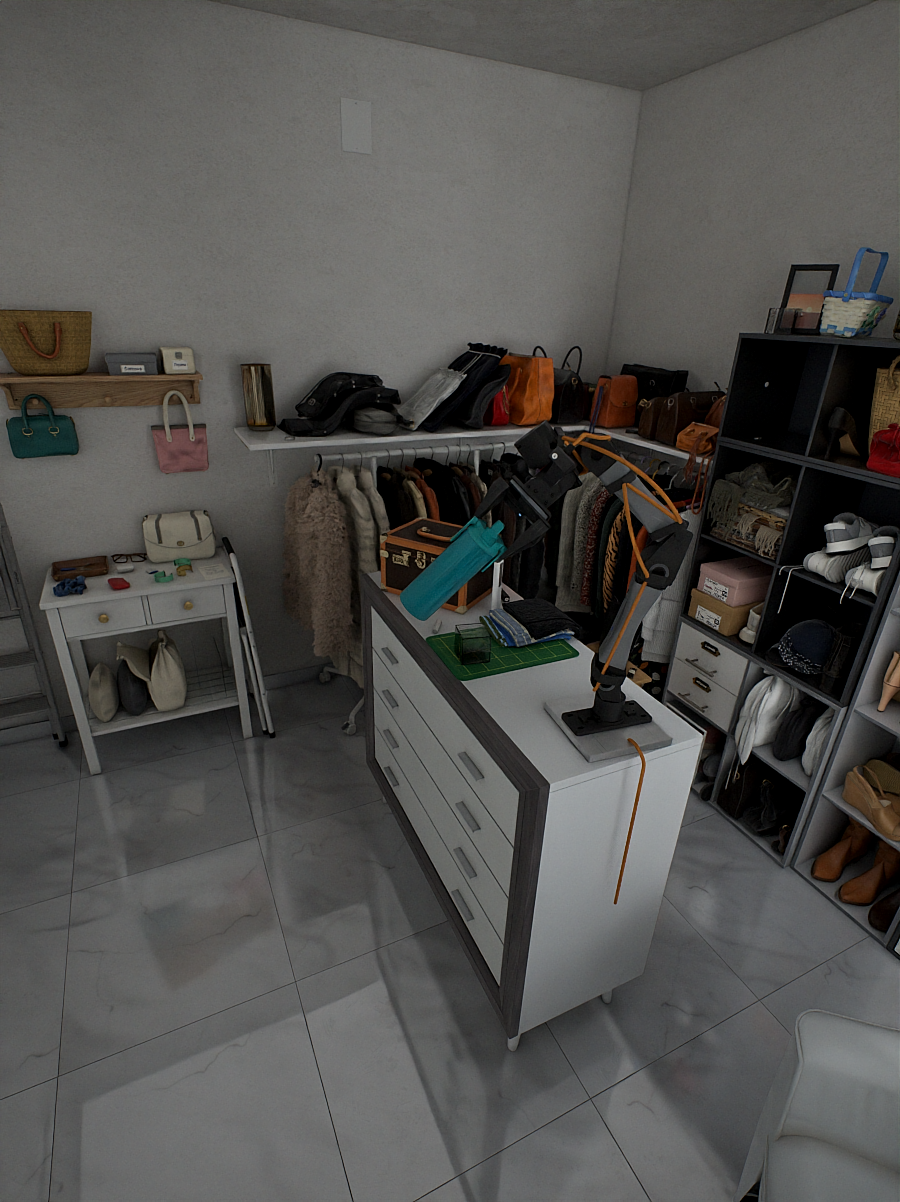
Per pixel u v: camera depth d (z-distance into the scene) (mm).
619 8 2048
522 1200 1409
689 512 2503
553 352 3154
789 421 2329
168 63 2104
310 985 1837
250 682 3035
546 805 1237
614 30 2211
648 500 1119
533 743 1327
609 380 2796
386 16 2158
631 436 2710
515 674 1575
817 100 2153
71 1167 1439
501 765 1356
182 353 2340
